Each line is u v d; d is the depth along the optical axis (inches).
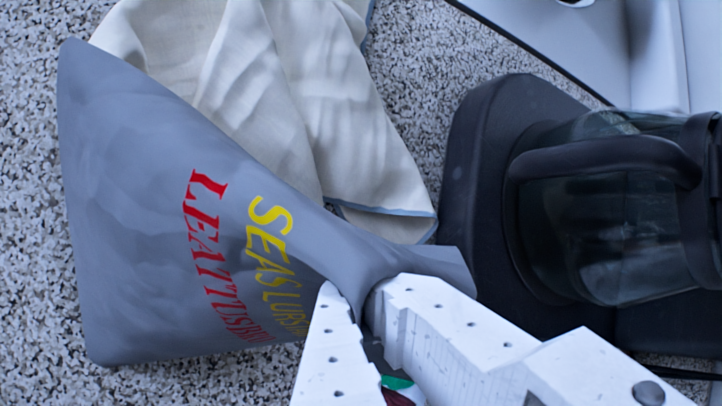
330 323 4.16
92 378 8.68
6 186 8.01
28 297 8.13
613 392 2.72
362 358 3.70
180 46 9.85
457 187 12.66
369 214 12.39
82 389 8.54
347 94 11.15
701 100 19.22
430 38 13.94
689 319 13.02
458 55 14.49
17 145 8.16
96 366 8.75
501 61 15.54
